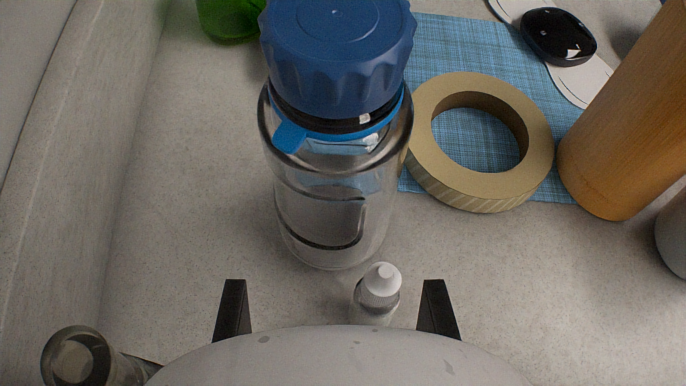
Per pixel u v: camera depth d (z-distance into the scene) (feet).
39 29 0.773
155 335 0.909
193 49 1.277
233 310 0.311
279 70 0.536
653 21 0.806
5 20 0.661
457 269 1.018
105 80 0.939
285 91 0.573
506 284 1.008
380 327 0.248
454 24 1.378
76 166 0.825
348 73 0.512
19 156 0.707
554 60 1.298
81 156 0.844
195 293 0.957
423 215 1.075
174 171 1.090
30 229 0.665
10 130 0.708
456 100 1.193
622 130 0.906
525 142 1.133
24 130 0.732
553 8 1.380
